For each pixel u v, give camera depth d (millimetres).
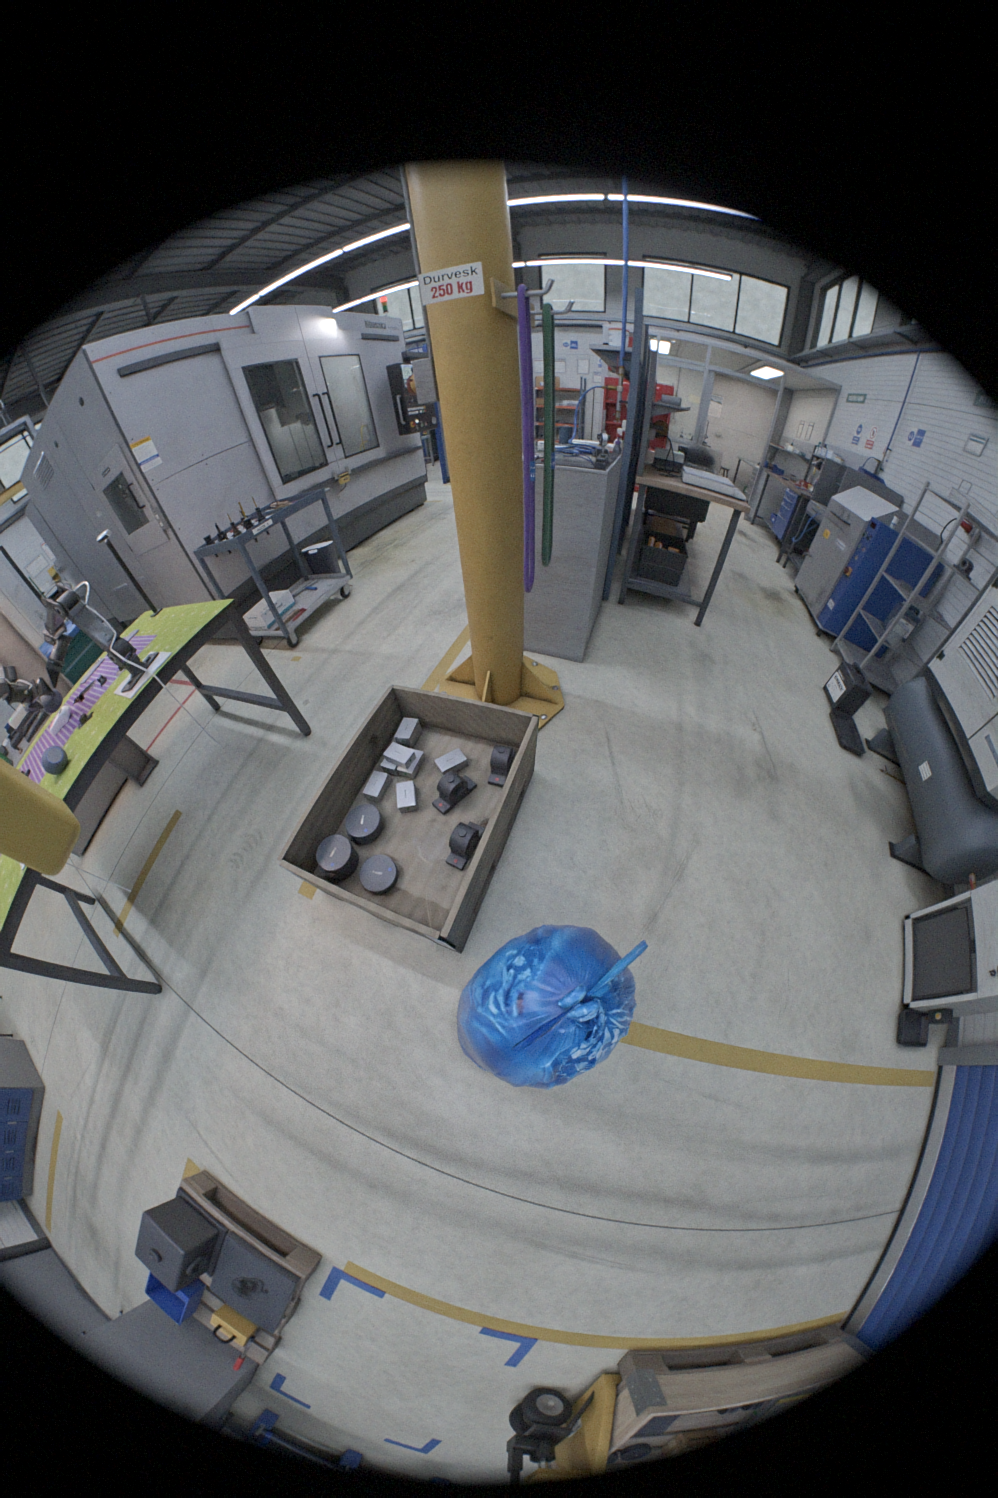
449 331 355
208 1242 485
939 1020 595
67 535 1304
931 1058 622
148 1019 1072
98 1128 777
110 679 915
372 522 2928
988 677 484
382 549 2814
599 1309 484
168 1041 1032
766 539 2952
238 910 1294
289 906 1290
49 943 1245
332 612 2281
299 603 2177
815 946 1012
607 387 882
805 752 1419
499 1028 623
